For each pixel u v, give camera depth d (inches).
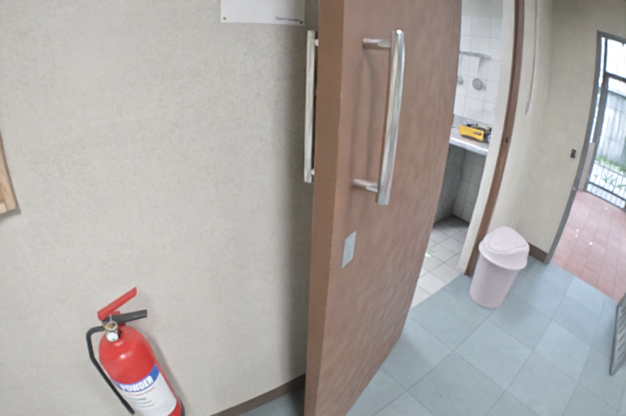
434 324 66.37
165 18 19.20
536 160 82.00
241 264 33.33
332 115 16.10
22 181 17.25
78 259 22.53
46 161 18.13
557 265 84.17
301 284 40.14
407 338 63.06
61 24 14.56
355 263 24.10
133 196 23.81
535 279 78.61
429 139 32.59
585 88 59.79
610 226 110.02
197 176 26.59
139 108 21.27
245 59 24.47
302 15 25.25
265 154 29.61
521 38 50.96
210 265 31.10
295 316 42.28
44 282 20.95
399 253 35.44
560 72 65.44
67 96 17.36
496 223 77.77
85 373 26.39
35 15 12.81
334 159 17.08
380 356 50.66
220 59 23.29
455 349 59.02
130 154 22.32
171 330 31.36
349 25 13.97
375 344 42.46
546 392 43.91
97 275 24.16
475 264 79.83
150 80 20.83
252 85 25.91
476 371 52.90
